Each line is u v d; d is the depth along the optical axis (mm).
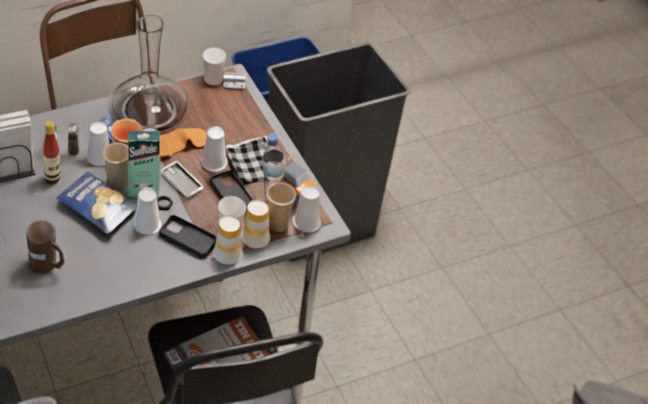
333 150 3630
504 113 4500
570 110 4514
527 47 4839
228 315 3072
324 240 2861
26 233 2735
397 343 3619
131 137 2878
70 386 3492
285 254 2829
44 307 2694
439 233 3993
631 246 3944
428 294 3776
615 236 3981
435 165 4266
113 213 2883
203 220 2912
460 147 4344
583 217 4053
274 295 3774
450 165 4266
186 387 2591
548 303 3746
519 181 4198
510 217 4054
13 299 2713
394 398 3457
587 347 3606
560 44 4855
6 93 3903
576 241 3962
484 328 3665
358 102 3927
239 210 2869
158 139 2871
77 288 2739
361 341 3625
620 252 3922
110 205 2894
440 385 3494
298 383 2675
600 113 4500
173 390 2662
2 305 2699
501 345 3612
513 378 3513
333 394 3468
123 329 3664
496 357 3576
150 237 2870
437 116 4487
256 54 4164
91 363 3559
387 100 3586
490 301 3753
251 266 2806
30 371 3536
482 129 4426
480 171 4240
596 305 3739
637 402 3170
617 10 5051
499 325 3675
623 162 4278
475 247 3941
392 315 3707
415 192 4153
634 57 4783
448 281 3820
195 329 3035
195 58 4131
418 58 4780
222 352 2527
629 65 4741
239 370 2577
